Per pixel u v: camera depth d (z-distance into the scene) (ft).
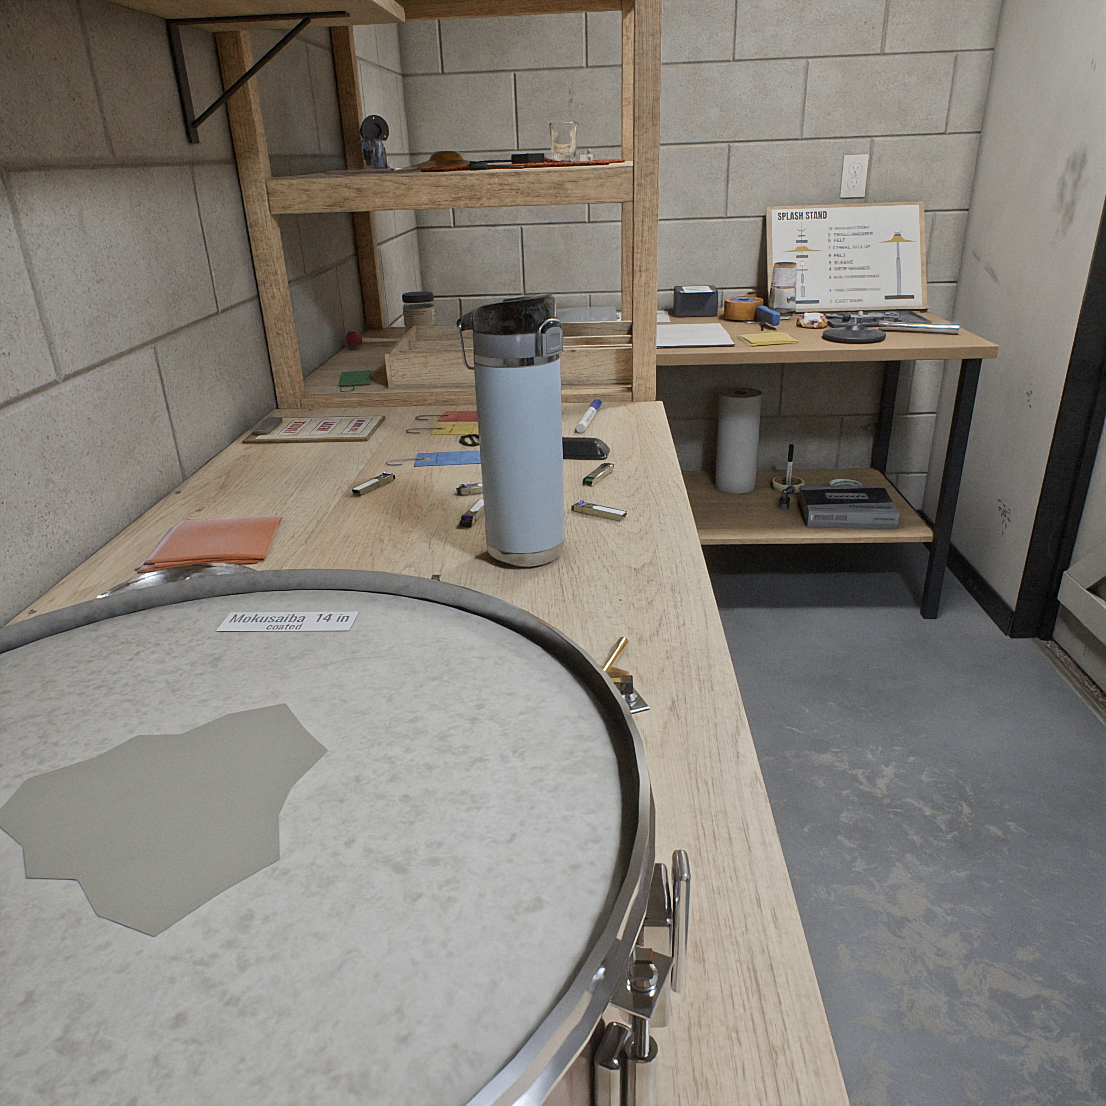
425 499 3.393
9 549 2.610
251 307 4.457
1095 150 6.157
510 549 2.751
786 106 7.971
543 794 1.064
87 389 3.018
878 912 4.896
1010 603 7.506
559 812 1.034
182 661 1.380
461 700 1.254
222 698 1.280
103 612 1.525
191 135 3.766
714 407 9.192
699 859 1.629
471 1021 0.789
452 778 1.098
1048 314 6.822
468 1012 0.797
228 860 0.980
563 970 0.834
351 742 1.173
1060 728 6.353
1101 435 6.685
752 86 7.916
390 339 5.910
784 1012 1.336
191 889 0.943
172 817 1.048
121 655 1.403
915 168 8.136
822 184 8.232
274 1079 0.745
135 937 0.888
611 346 5.023
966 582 8.345
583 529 3.070
